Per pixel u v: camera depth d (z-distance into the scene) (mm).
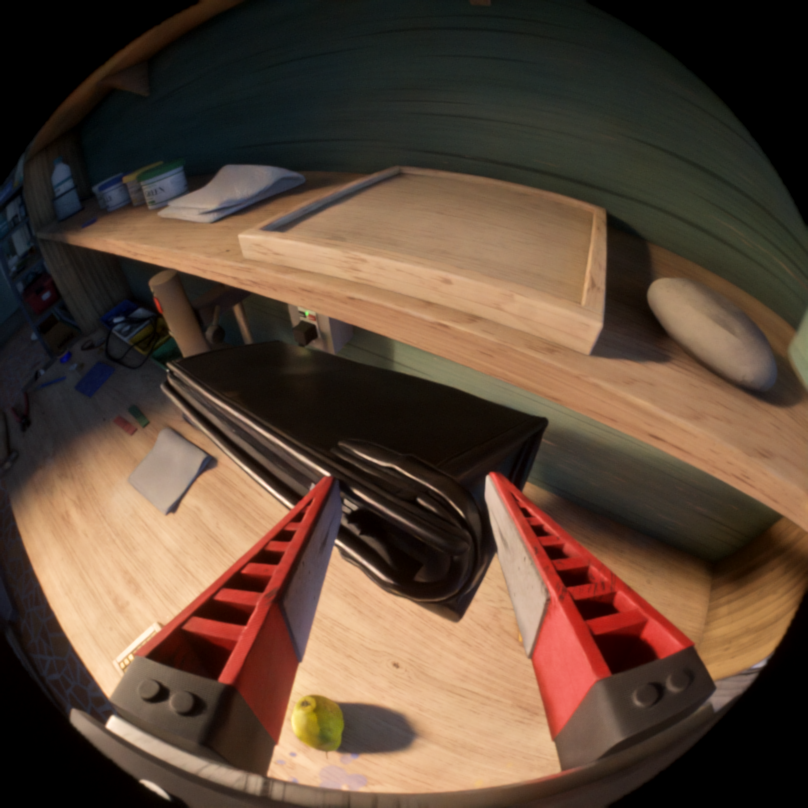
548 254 167
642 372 125
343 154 326
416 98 247
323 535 95
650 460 382
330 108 289
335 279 170
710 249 200
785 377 127
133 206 373
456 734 316
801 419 105
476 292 138
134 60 233
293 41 233
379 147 302
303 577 74
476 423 183
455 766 285
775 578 231
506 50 177
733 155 126
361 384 233
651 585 419
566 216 216
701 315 118
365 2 175
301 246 166
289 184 304
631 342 138
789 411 109
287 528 86
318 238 168
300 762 286
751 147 99
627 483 431
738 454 98
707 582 400
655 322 150
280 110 311
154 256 242
